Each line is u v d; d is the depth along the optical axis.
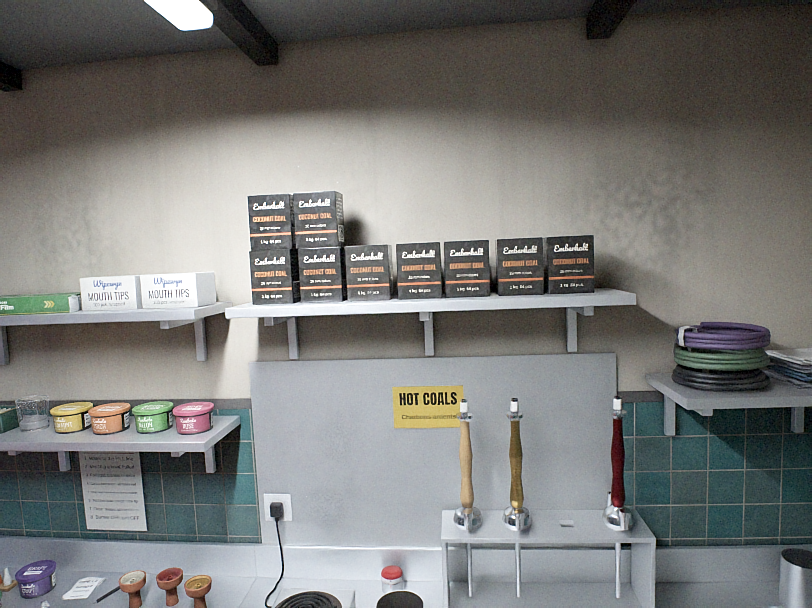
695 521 1.460
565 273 1.281
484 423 1.487
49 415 1.629
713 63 1.360
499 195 1.442
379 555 1.537
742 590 1.405
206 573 1.597
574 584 1.479
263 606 1.444
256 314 1.293
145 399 1.594
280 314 1.287
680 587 1.436
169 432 1.426
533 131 1.419
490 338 1.476
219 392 1.568
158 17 1.272
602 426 1.455
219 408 1.567
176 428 1.418
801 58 1.337
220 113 1.499
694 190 1.391
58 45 1.393
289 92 1.475
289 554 1.565
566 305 1.219
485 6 1.300
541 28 1.395
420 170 1.457
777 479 1.428
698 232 1.398
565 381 1.455
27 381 1.629
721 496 1.447
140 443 1.352
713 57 1.358
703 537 1.462
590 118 1.402
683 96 1.374
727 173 1.379
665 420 1.430
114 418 1.427
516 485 1.367
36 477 1.652
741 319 1.405
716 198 1.387
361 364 1.507
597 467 1.466
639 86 1.383
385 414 1.513
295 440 1.546
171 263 1.550
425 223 1.468
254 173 1.503
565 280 1.282
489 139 1.432
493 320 1.471
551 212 1.432
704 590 1.417
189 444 1.339
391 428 1.514
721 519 1.452
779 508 1.434
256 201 1.341
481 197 1.447
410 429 1.509
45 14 1.217
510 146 1.428
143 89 1.515
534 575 1.497
